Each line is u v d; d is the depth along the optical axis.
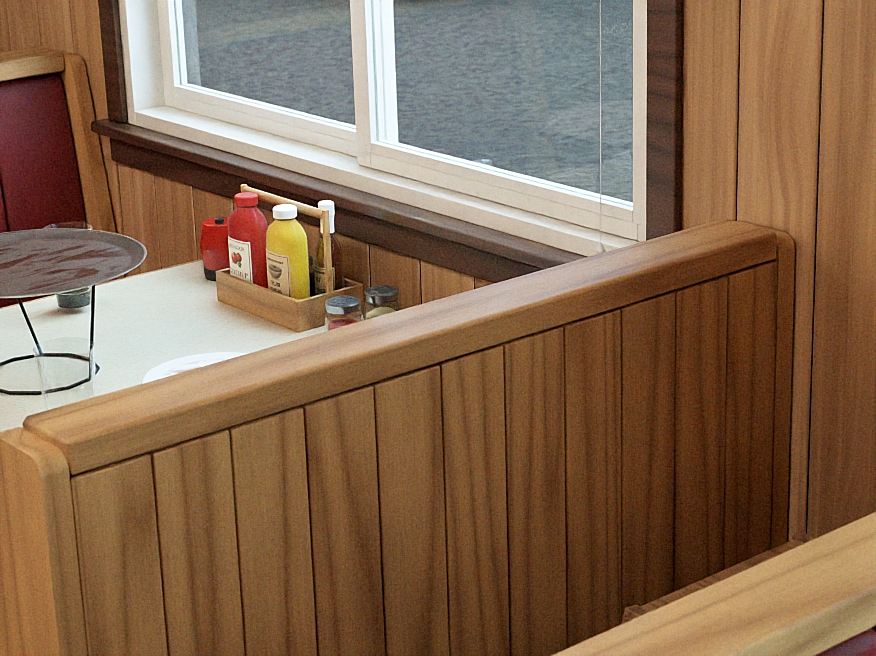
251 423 2.132
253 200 3.377
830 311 2.640
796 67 2.588
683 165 2.793
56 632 2.030
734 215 2.739
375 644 2.324
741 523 2.720
